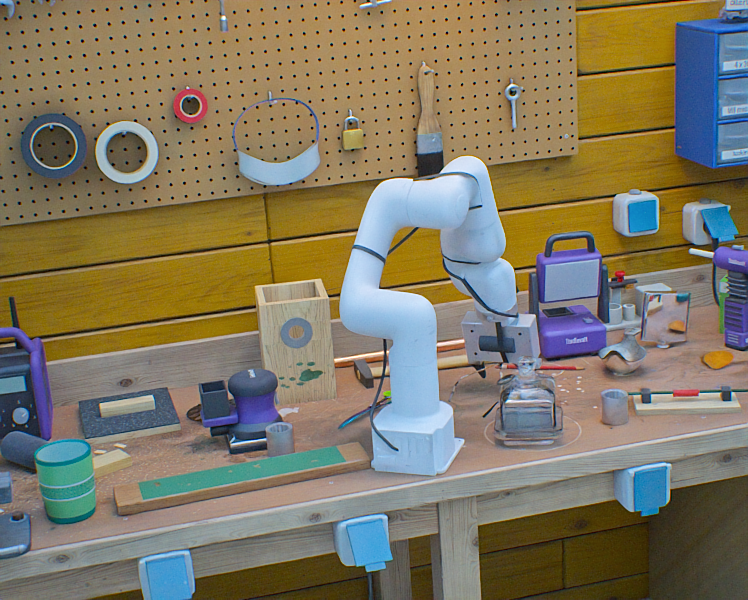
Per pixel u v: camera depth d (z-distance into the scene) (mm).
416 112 2574
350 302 2187
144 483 2161
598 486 2282
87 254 2514
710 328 2735
